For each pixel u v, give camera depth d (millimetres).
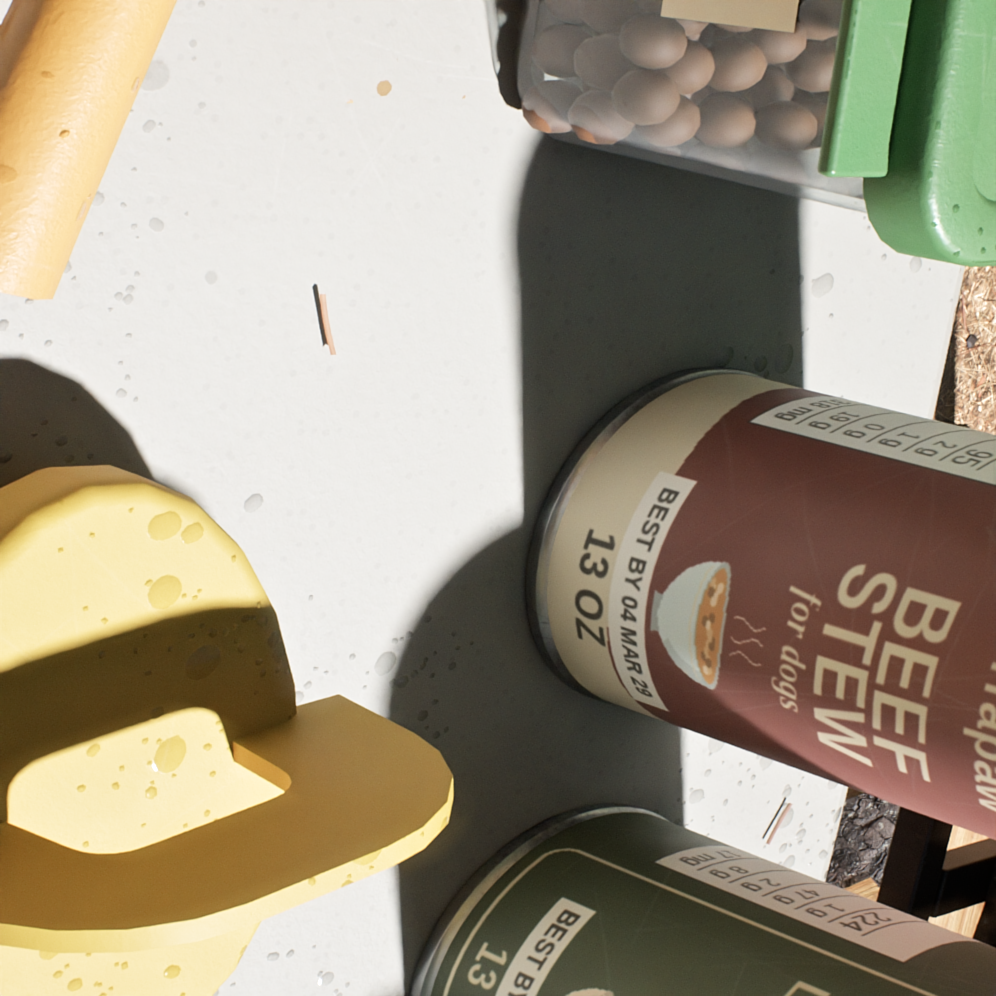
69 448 347
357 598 398
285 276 366
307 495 383
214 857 316
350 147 367
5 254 282
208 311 357
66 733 329
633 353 427
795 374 462
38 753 326
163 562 332
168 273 350
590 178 406
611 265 416
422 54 371
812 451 402
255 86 350
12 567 314
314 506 385
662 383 431
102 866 314
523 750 440
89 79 279
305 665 395
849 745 387
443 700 421
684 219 426
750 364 452
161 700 339
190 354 358
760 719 400
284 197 361
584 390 421
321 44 356
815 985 397
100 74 280
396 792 335
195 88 343
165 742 342
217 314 359
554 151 398
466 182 386
